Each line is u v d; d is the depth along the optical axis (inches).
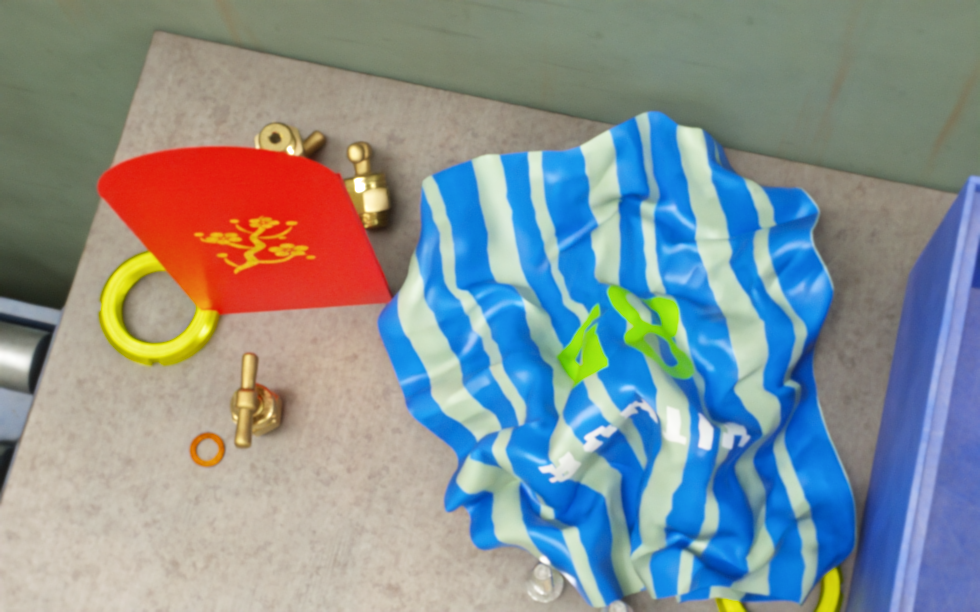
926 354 25.13
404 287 28.76
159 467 29.50
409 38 29.50
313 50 31.13
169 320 30.22
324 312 30.08
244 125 31.17
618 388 26.41
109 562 29.10
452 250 29.00
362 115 31.08
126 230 30.74
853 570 28.17
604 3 26.30
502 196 29.71
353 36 30.03
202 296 29.01
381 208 29.80
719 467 27.06
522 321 28.98
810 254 28.02
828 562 26.87
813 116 28.50
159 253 26.57
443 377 29.10
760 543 27.75
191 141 31.14
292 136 29.38
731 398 27.78
